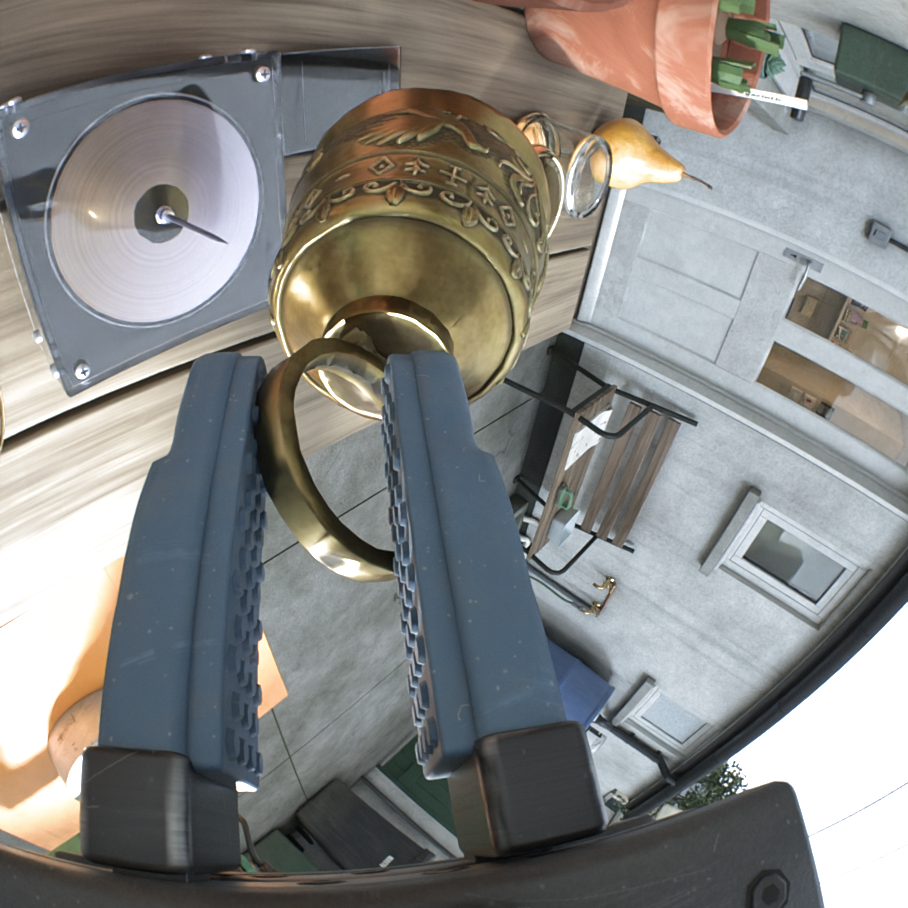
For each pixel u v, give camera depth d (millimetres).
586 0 121
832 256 1682
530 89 355
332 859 3395
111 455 250
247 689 51
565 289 578
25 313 178
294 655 2227
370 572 71
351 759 3705
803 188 1640
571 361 2631
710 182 1881
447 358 77
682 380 2415
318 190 102
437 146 103
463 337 99
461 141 107
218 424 62
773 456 2190
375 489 2090
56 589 251
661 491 2684
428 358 76
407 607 61
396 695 3696
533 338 576
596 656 3550
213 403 64
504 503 61
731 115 322
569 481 2621
